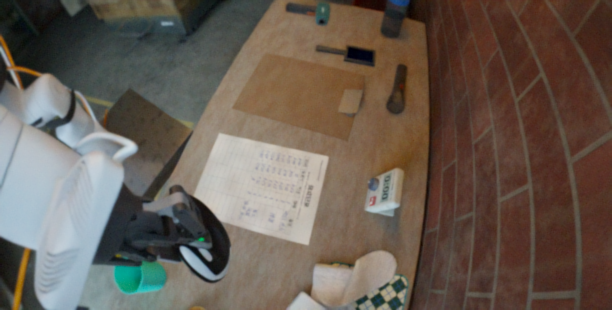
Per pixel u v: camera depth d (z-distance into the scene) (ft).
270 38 2.546
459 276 1.018
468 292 0.891
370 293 1.439
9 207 0.223
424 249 1.554
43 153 0.303
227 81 2.266
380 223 1.663
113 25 5.617
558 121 0.604
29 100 0.986
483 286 0.804
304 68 2.309
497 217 0.875
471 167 1.224
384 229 1.643
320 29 2.612
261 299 1.437
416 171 1.837
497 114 1.042
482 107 1.211
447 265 1.175
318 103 2.117
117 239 0.447
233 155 1.910
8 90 0.797
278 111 2.082
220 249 0.923
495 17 1.107
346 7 2.838
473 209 1.095
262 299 1.437
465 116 1.421
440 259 1.280
